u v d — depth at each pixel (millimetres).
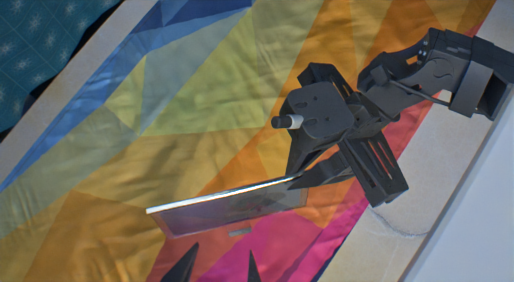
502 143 123
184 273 521
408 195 914
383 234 883
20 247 854
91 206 895
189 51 1036
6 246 853
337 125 453
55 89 997
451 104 482
